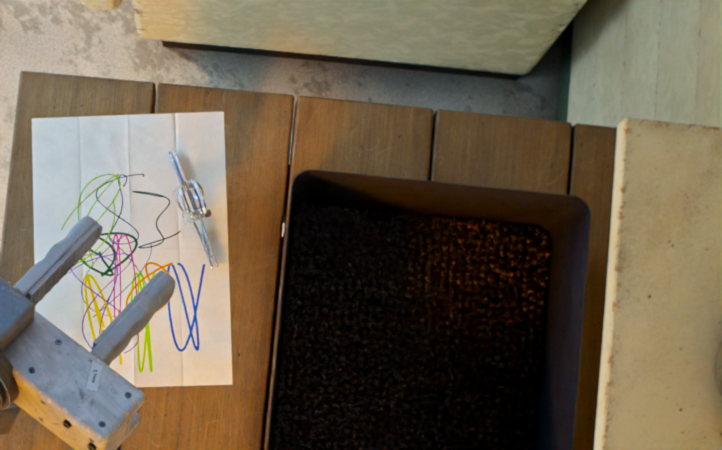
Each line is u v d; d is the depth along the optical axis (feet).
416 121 4.383
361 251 4.229
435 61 6.800
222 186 4.392
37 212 4.410
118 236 4.394
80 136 4.423
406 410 4.232
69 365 3.163
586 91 6.555
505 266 4.269
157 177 4.403
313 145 4.391
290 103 4.404
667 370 2.868
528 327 4.260
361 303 4.239
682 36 5.094
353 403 4.225
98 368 3.165
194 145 4.406
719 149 2.898
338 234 4.252
